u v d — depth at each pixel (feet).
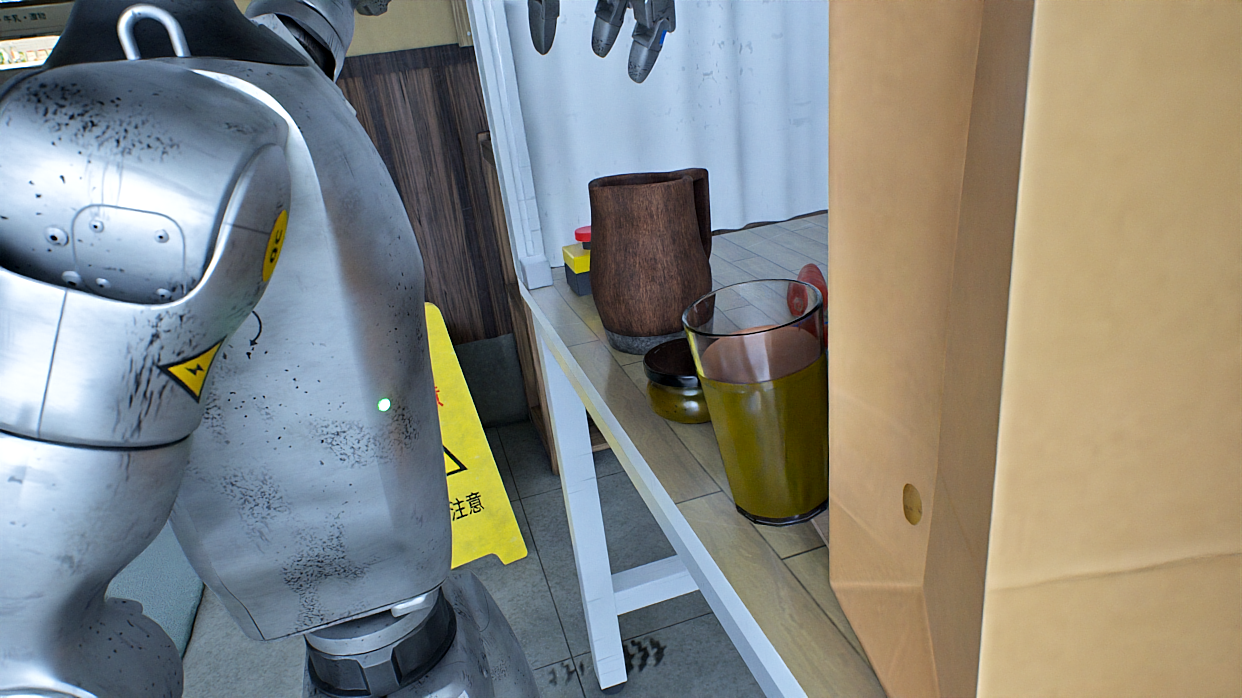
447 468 5.578
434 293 7.250
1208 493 0.795
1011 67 0.678
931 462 1.077
